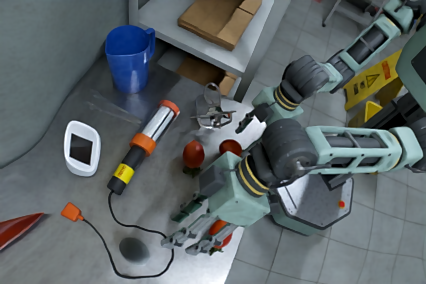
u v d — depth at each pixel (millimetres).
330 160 411
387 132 489
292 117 610
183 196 667
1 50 423
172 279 532
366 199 1829
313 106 2174
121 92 773
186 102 824
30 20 434
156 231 592
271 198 472
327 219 1382
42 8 444
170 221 622
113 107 739
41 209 513
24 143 548
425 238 1752
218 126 716
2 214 504
